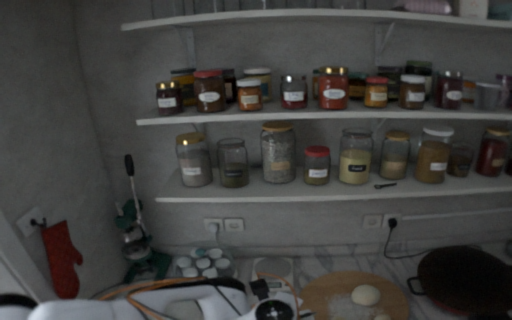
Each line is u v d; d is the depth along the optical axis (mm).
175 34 952
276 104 930
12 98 684
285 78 819
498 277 956
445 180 989
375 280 1175
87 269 995
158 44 969
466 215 1261
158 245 1390
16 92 697
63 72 902
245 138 1125
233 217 1296
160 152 1165
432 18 677
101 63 1002
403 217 1256
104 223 1162
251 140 1128
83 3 892
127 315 398
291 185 1020
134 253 1174
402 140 947
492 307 856
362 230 1310
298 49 966
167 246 1385
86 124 1065
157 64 1003
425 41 923
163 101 837
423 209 1249
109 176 1229
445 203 1231
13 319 348
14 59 676
